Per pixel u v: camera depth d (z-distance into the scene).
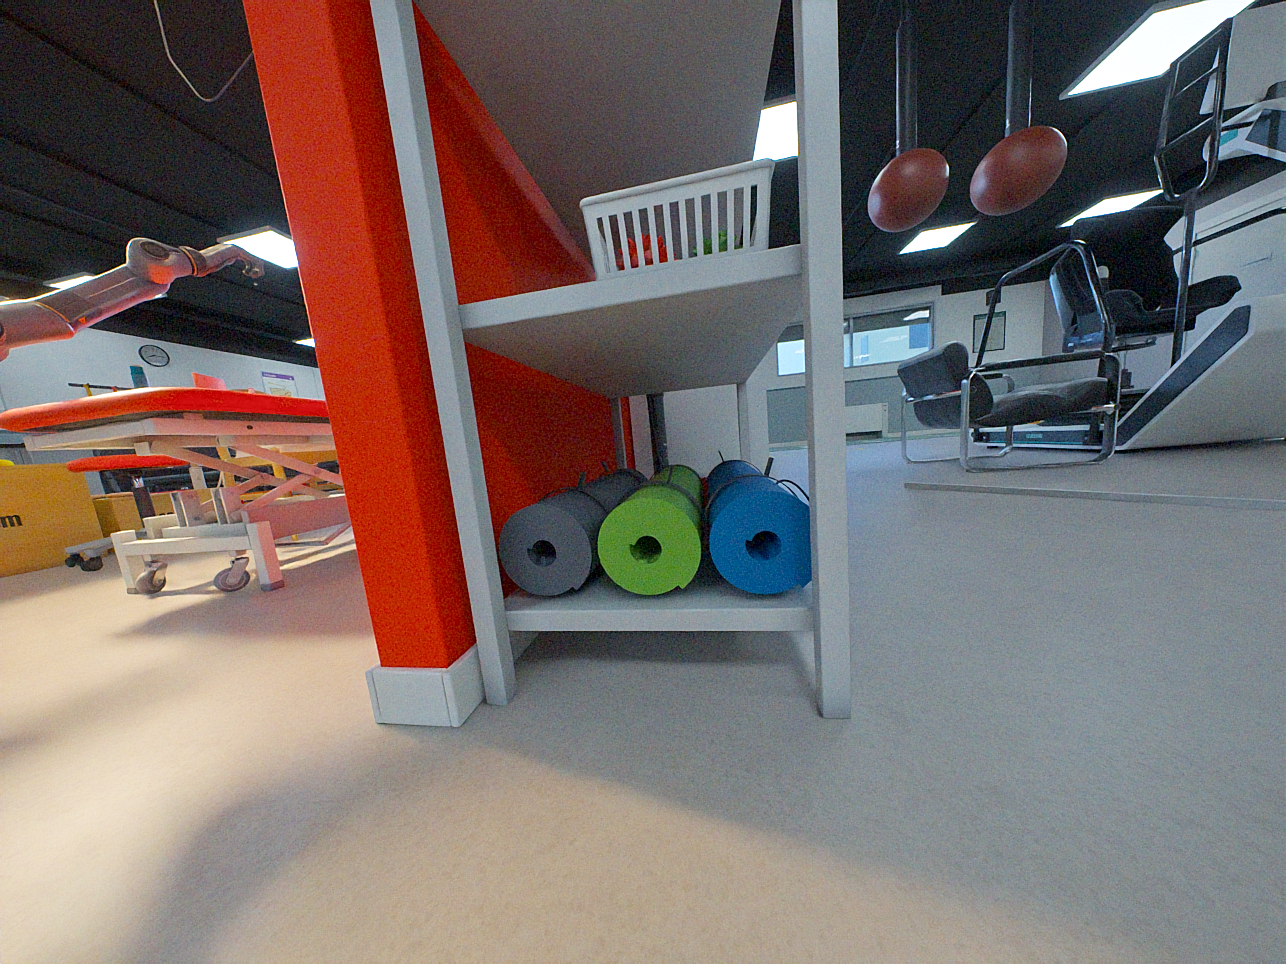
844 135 3.246
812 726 0.418
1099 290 2.172
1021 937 0.237
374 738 0.464
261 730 0.498
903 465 2.628
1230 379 1.775
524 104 0.605
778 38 2.389
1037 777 0.337
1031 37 1.706
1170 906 0.244
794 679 0.500
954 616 0.617
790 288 0.428
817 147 0.346
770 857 0.294
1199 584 0.645
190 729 0.514
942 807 0.319
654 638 0.637
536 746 0.427
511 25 0.492
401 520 0.450
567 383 0.960
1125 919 0.240
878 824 0.311
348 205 0.401
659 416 1.445
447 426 0.453
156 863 0.335
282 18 0.382
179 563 1.626
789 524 0.450
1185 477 1.452
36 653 0.817
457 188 0.560
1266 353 1.670
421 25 0.507
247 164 2.914
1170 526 0.937
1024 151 1.685
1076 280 2.555
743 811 0.332
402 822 0.352
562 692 0.518
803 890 0.271
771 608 0.451
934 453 3.242
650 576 0.495
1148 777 0.328
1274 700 0.395
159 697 0.600
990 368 1.943
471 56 0.525
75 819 0.388
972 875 0.271
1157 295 2.512
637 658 0.583
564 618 0.500
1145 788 0.319
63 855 0.351
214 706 0.562
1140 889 0.254
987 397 2.045
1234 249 3.931
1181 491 1.254
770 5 0.497
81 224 3.446
